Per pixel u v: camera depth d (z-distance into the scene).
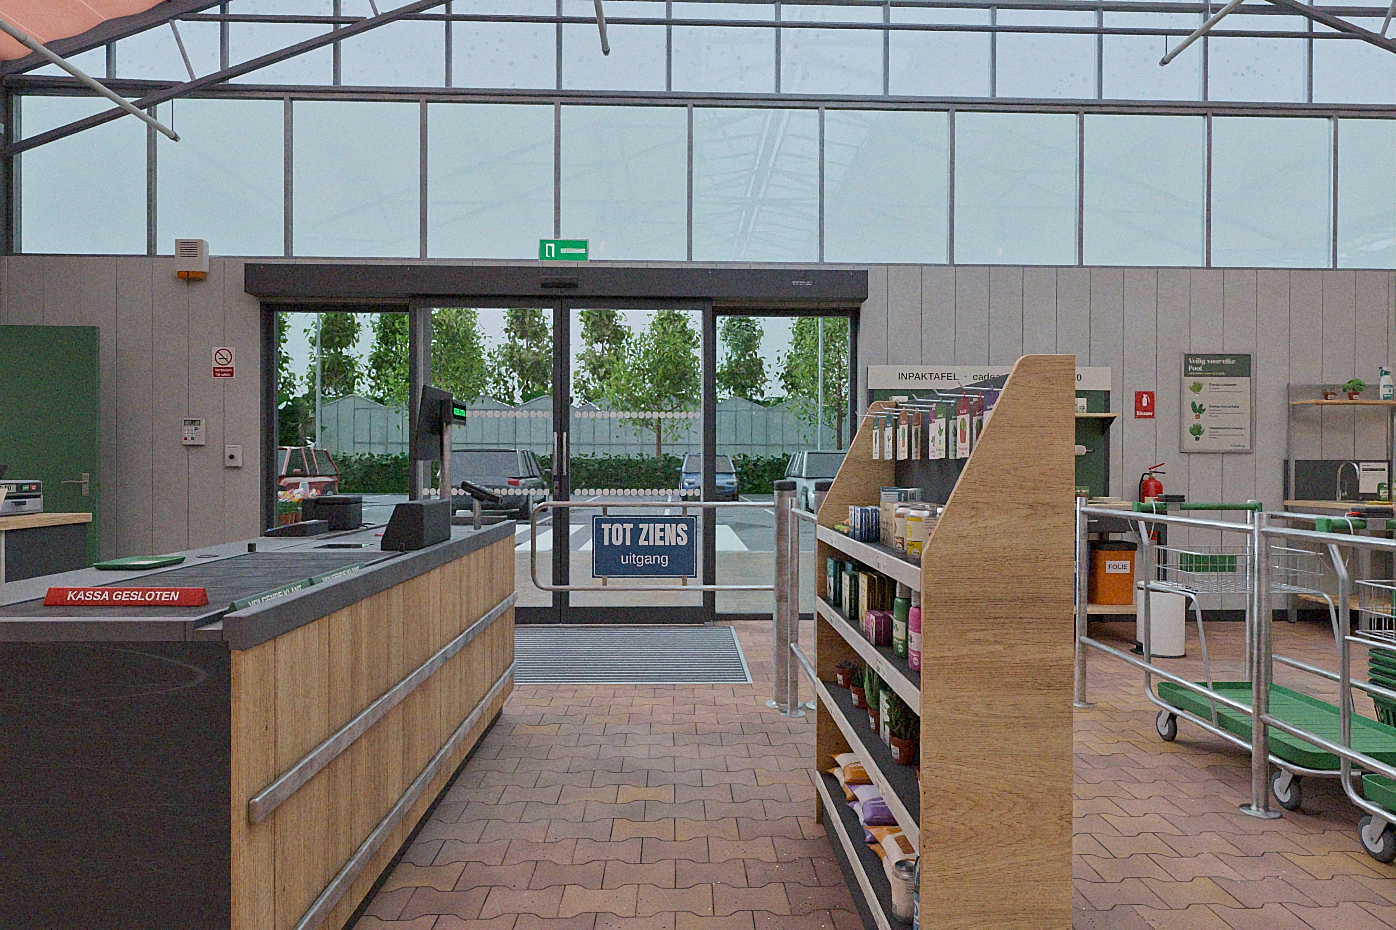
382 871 2.239
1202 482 6.061
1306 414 6.082
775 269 5.781
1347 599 2.466
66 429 5.356
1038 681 1.508
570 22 5.878
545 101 5.962
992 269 6.002
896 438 2.622
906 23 5.943
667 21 5.885
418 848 2.460
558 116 5.965
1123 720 3.716
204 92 5.884
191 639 1.415
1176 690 3.482
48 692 1.408
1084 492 5.820
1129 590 5.477
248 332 5.835
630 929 2.037
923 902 1.503
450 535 3.026
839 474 2.632
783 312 6.060
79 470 5.363
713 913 2.111
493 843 2.494
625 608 5.828
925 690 1.501
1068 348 6.023
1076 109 6.085
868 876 1.984
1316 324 6.080
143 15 5.794
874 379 5.922
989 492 1.503
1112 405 6.036
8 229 5.847
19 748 1.407
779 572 3.892
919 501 2.205
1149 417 6.040
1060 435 1.506
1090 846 2.489
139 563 2.192
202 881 1.418
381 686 2.096
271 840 1.526
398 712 2.223
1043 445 1.505
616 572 3.909
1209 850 2.465
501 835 2.548
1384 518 2.529
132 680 1.412
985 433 1.502
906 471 2.507
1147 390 6.043
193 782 1.416
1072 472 1.507
